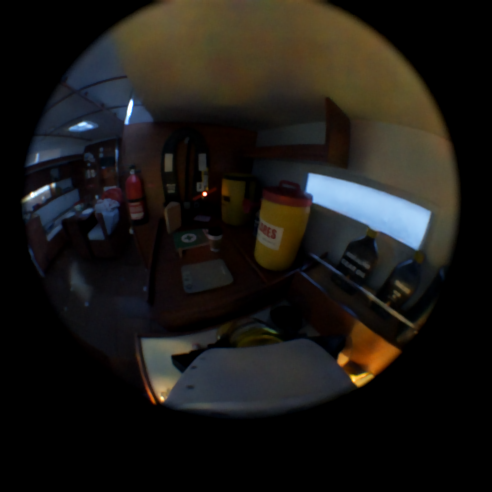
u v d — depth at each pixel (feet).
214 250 1.806
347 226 1.283
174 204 2.231
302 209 1.266
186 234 2.101
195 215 3.012
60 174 3.206
